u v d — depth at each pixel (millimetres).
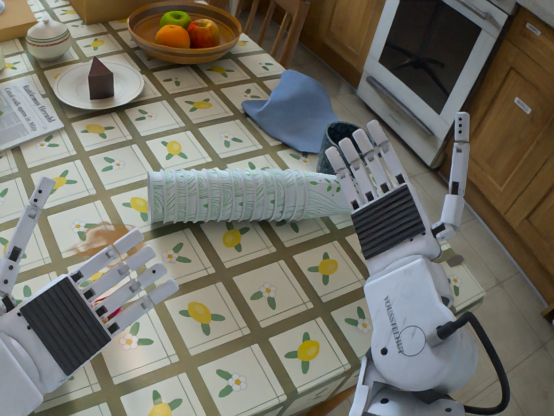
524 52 1163
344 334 612
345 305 637
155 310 640
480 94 1407
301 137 816
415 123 1729
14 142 814
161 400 573
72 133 833
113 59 963
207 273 667
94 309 454
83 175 772
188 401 572
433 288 353
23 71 950
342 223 712
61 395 580
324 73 2218
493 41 1230
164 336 618
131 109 864
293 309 634
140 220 719
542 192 1299
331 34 2044
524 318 1445
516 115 1293
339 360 592
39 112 858
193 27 912
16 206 740
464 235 1650
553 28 1015
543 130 1210
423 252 406
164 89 901
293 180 657
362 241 460
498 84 1313
